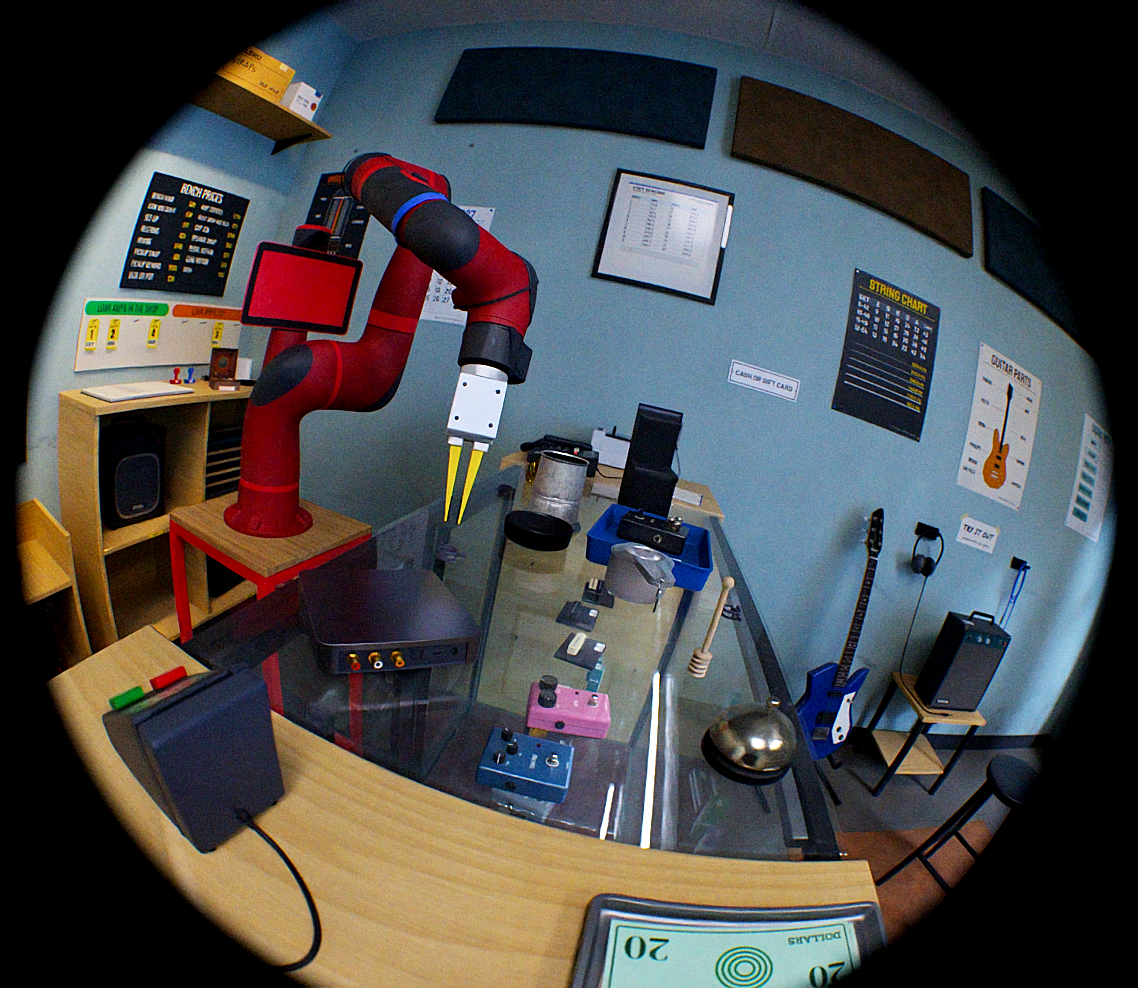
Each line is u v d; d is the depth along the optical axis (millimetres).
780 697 492
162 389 1244
